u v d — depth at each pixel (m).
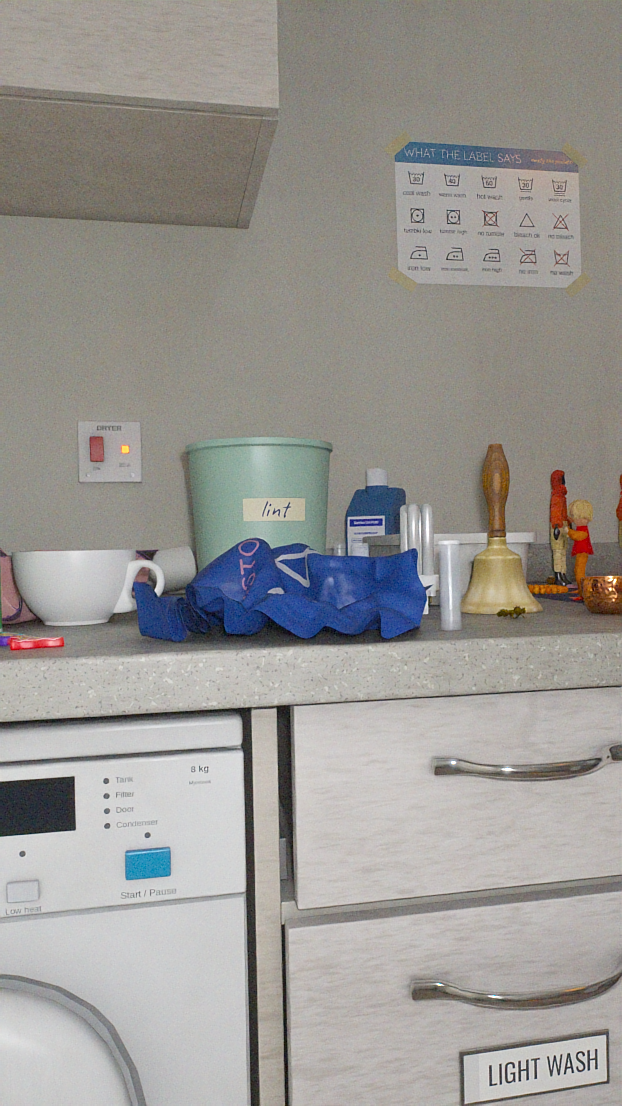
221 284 1.159
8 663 0.492
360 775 0.558
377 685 0.537
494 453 0.754
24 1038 0.497
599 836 0.594
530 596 0.748
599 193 1.271
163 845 0.547
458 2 1.223
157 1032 0.551
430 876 0.569
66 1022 0.518
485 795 0.576
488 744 0.576
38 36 0.800
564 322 1.262
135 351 1.137
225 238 1.159
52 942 0.537
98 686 0.502
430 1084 0.570
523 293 1.248
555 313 1.259
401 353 1.212
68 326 1.119
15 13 0.796
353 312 1.197
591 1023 0.594
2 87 0.798
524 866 0.582
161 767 0.546
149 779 0.545
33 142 0.904
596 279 1.272
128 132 0.886
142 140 0.904
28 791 0.528
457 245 1.225
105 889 0.540
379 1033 0.563
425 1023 0.569
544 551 1.238
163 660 0.510
